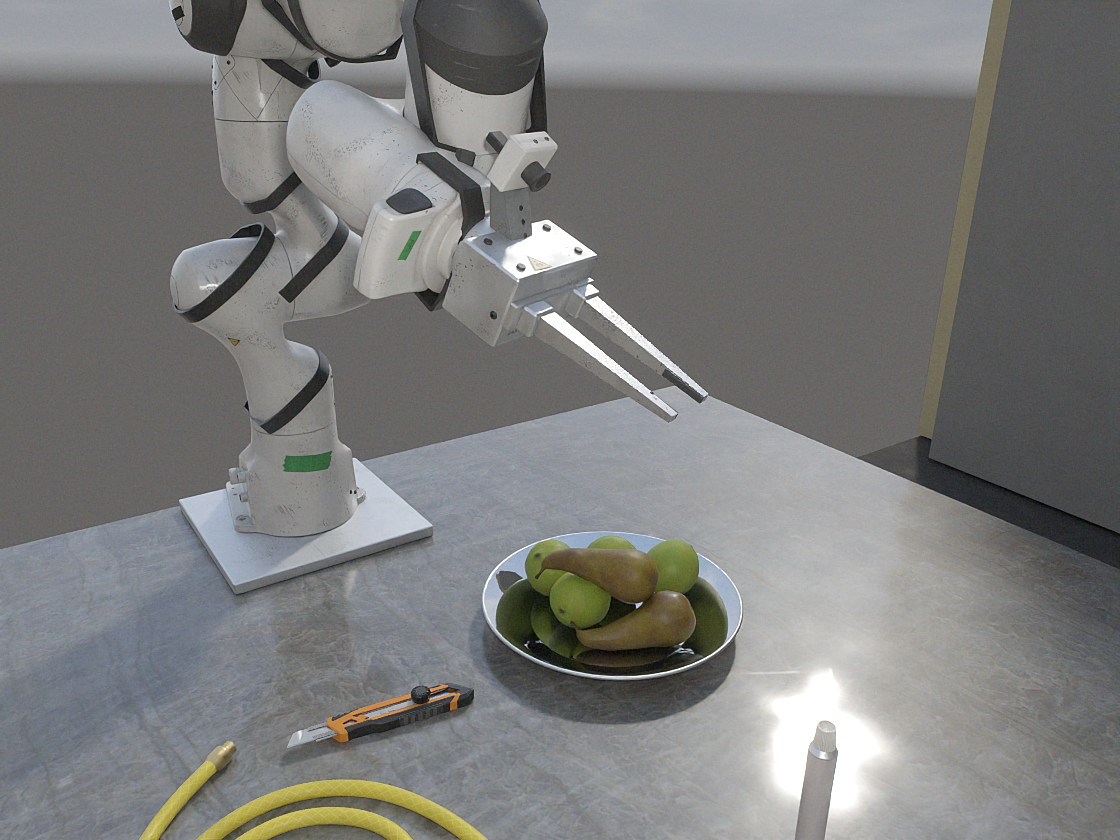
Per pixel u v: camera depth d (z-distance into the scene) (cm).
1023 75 271.4
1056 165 268.6
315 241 109.5
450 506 131.7
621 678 91.1
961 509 133.6
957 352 307.6
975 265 296.0
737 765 84.2
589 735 87.6
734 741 87.1
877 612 108.1
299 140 64.7
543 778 82.2
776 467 146.4
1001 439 300.5
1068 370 277.7
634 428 160.8
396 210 56.5
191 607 106.6
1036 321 282.9
